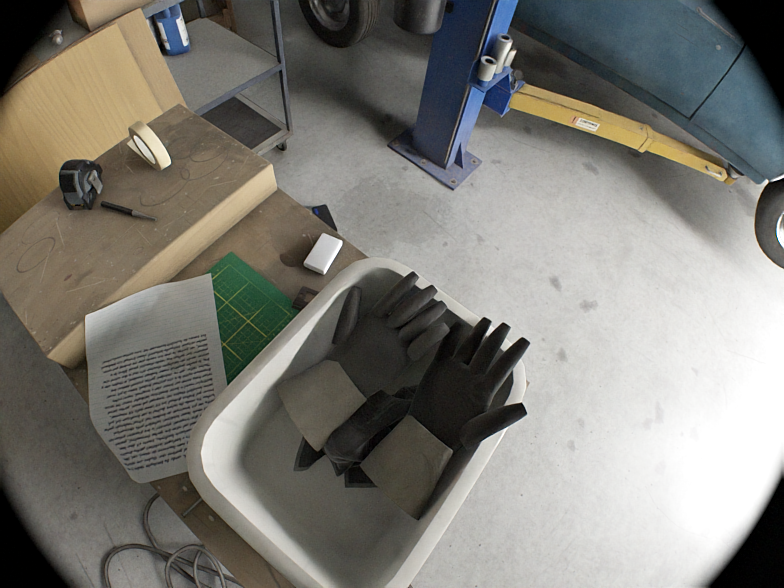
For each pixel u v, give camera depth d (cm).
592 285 195.7
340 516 48.1
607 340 181.8
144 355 54.7
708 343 187.4
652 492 150.3
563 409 163.9
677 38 151.6
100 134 110.1
